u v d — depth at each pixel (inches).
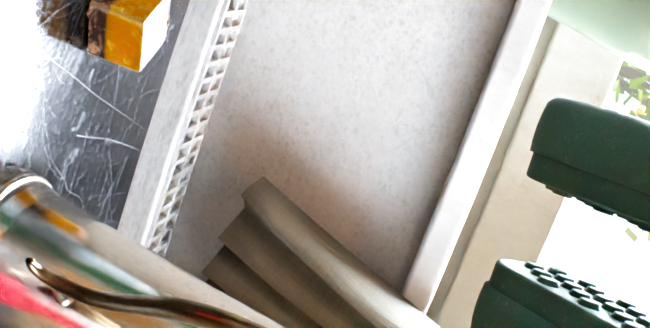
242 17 36.00
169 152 34.56
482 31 35.82
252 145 38.26
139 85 22.97
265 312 35.45
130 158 24.44
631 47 34.82
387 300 35.52
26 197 16.72
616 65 39.66
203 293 16.66
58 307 15.49
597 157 4.38
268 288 36.55
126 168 24.42
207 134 38.53
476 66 36.09
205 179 38.88
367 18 36.54
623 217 4.53
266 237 36.57
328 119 37.50
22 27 15.88
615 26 34.55
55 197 17.41
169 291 16.28
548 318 4.44
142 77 22.96
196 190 39.03
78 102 19.66
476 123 34.88
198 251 39.48
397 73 36.69
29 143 18.01
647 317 4.58
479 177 35.23
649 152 4.12
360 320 36.04
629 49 34.98
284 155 38.08
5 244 15.80
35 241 16.01
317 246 35.35
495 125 34.76
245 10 35.98
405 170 37.28
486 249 42.06
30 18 16.05
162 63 24.01
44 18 16.58
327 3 36.73
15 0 15.25
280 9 37.11
